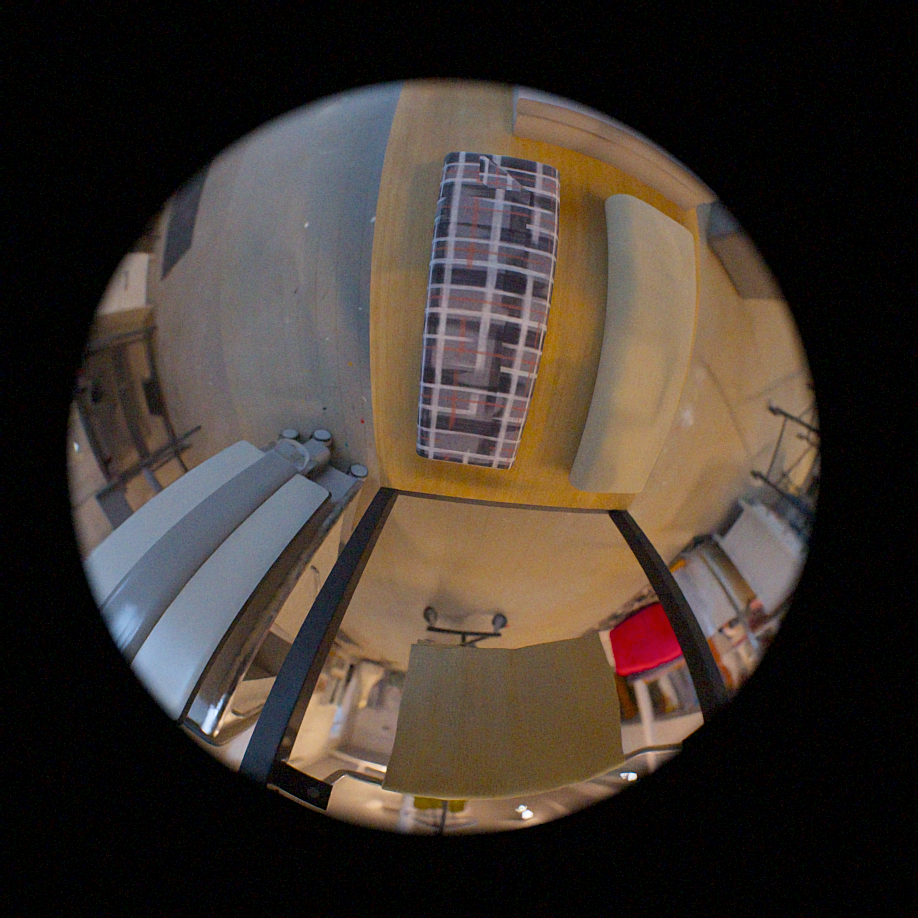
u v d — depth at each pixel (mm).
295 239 369
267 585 300
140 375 567
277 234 348
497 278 223
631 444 288
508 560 947
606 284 224
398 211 207
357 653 4296
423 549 971
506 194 151
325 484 601
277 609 274
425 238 233
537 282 218
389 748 3372
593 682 197
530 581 1037
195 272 353
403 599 1338
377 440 427
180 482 243
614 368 246
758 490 495
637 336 206
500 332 261
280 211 297
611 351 242
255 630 216
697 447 521
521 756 106
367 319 510
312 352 568
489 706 195
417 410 385
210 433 823
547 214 159
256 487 352
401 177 166
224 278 406
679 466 579
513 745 126
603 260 203
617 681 2732
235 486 321
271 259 397
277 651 382
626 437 284
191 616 120
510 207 162
